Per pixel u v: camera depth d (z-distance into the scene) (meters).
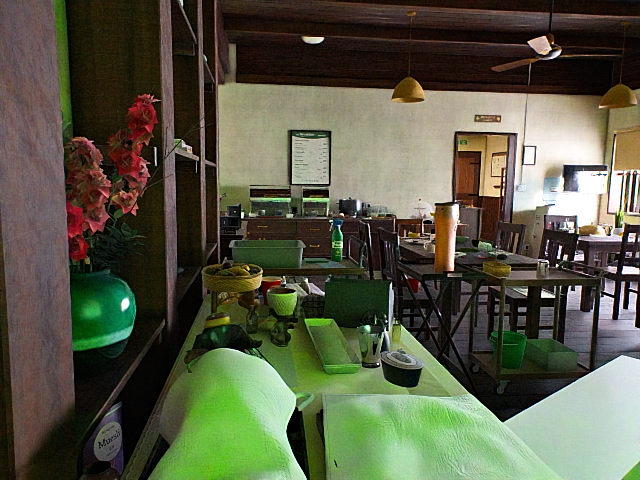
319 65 6.998
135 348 1.355
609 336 4.244
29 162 0.662
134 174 1.204
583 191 7.558
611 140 7.574
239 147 7.001
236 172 7.039
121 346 1.178
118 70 1.547
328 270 2.694
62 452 0.776
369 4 4.878
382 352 1.414
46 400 0.716
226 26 5.753
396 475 0.837
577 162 7.670
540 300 3.536
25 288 0.650
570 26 5.957
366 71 7.091
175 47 2.503
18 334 0.632
